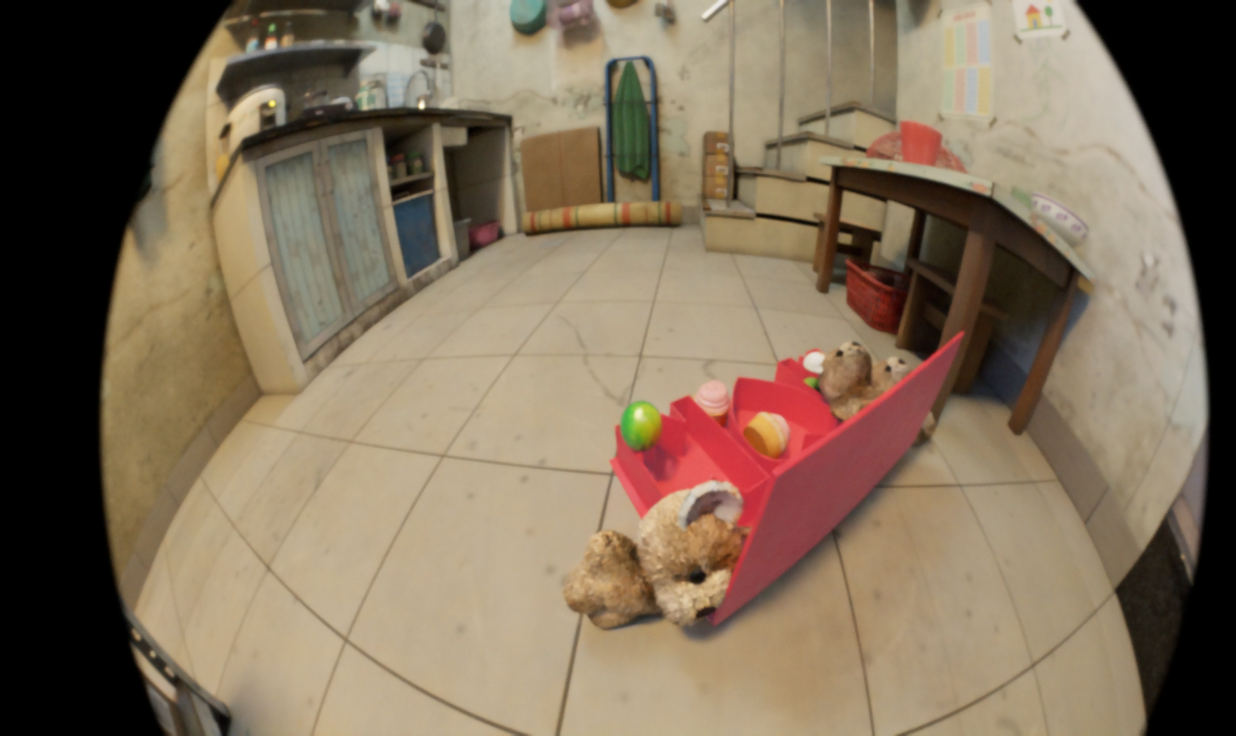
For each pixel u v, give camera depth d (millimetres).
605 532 256
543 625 302
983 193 258
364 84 766
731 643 289
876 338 797
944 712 189
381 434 522
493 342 777
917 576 311
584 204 2001
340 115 535
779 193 1223
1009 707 153
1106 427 216
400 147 1106
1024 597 238
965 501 380
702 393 496
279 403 650
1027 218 231
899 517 378
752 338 756
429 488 430
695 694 256
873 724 209
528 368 671
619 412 555
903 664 242
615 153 1813
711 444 453
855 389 406
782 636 289
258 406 654
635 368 657
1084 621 151
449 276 1408
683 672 271
